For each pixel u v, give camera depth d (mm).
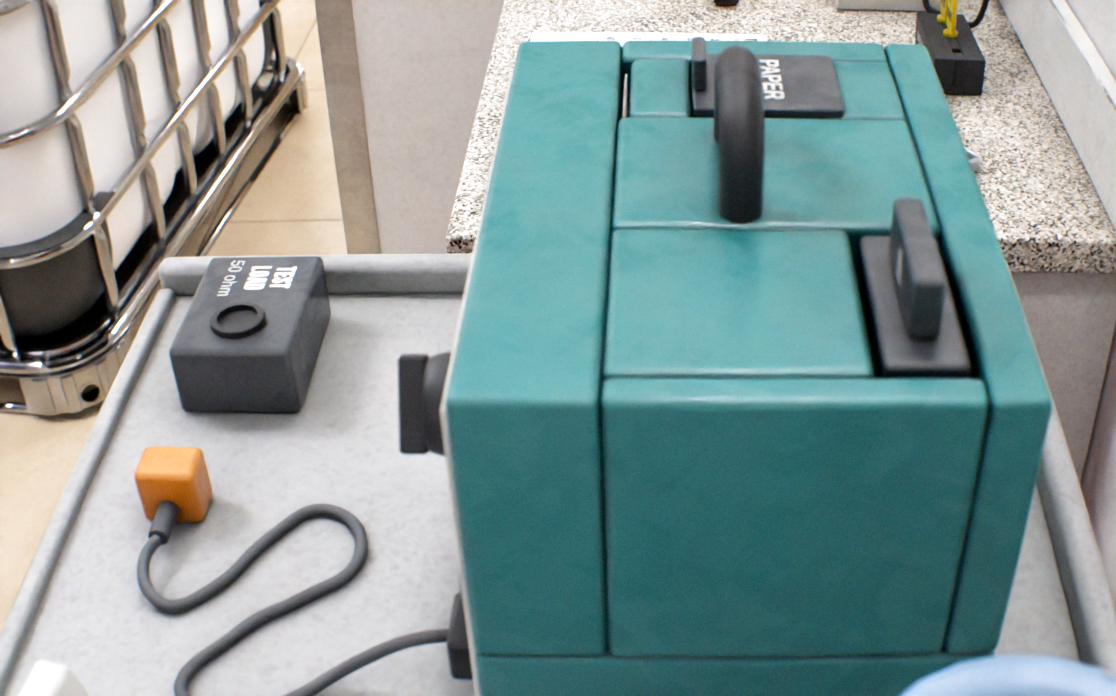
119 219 2414
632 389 496
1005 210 1023
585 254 566
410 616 687
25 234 2196
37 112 2115
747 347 512
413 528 738
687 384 497
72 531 743
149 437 805
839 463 501
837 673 566
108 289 2365
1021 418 484
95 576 715
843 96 670
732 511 517
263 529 741
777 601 543
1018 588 680
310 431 804
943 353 504
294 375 803
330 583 699
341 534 736
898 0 1315
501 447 506
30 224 2191
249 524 744
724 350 511
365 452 788
